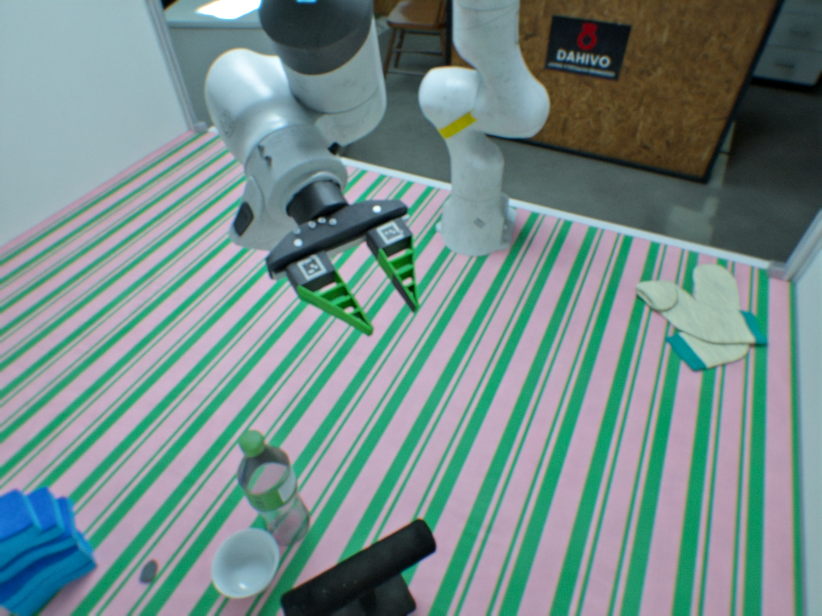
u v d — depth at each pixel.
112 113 1.442
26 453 0.888
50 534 0.672
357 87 0.506
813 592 0.699
